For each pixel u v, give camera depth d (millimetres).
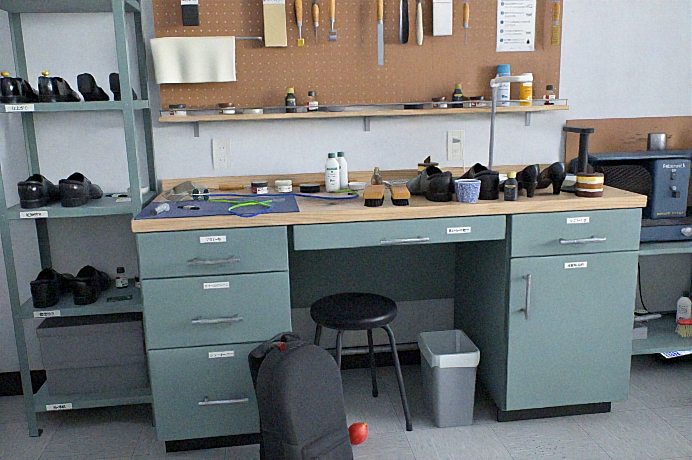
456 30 2504
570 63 2613
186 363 1992
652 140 2557
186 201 2180
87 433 2281
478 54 2534
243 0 2379
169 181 2472
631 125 2679
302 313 2688
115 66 2391
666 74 2676
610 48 2622
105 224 2507
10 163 2414
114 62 2387
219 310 1971
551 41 2522
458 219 2010
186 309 1957
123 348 2308
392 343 2191
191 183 2317
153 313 1946
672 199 2506
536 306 2107
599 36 2605
